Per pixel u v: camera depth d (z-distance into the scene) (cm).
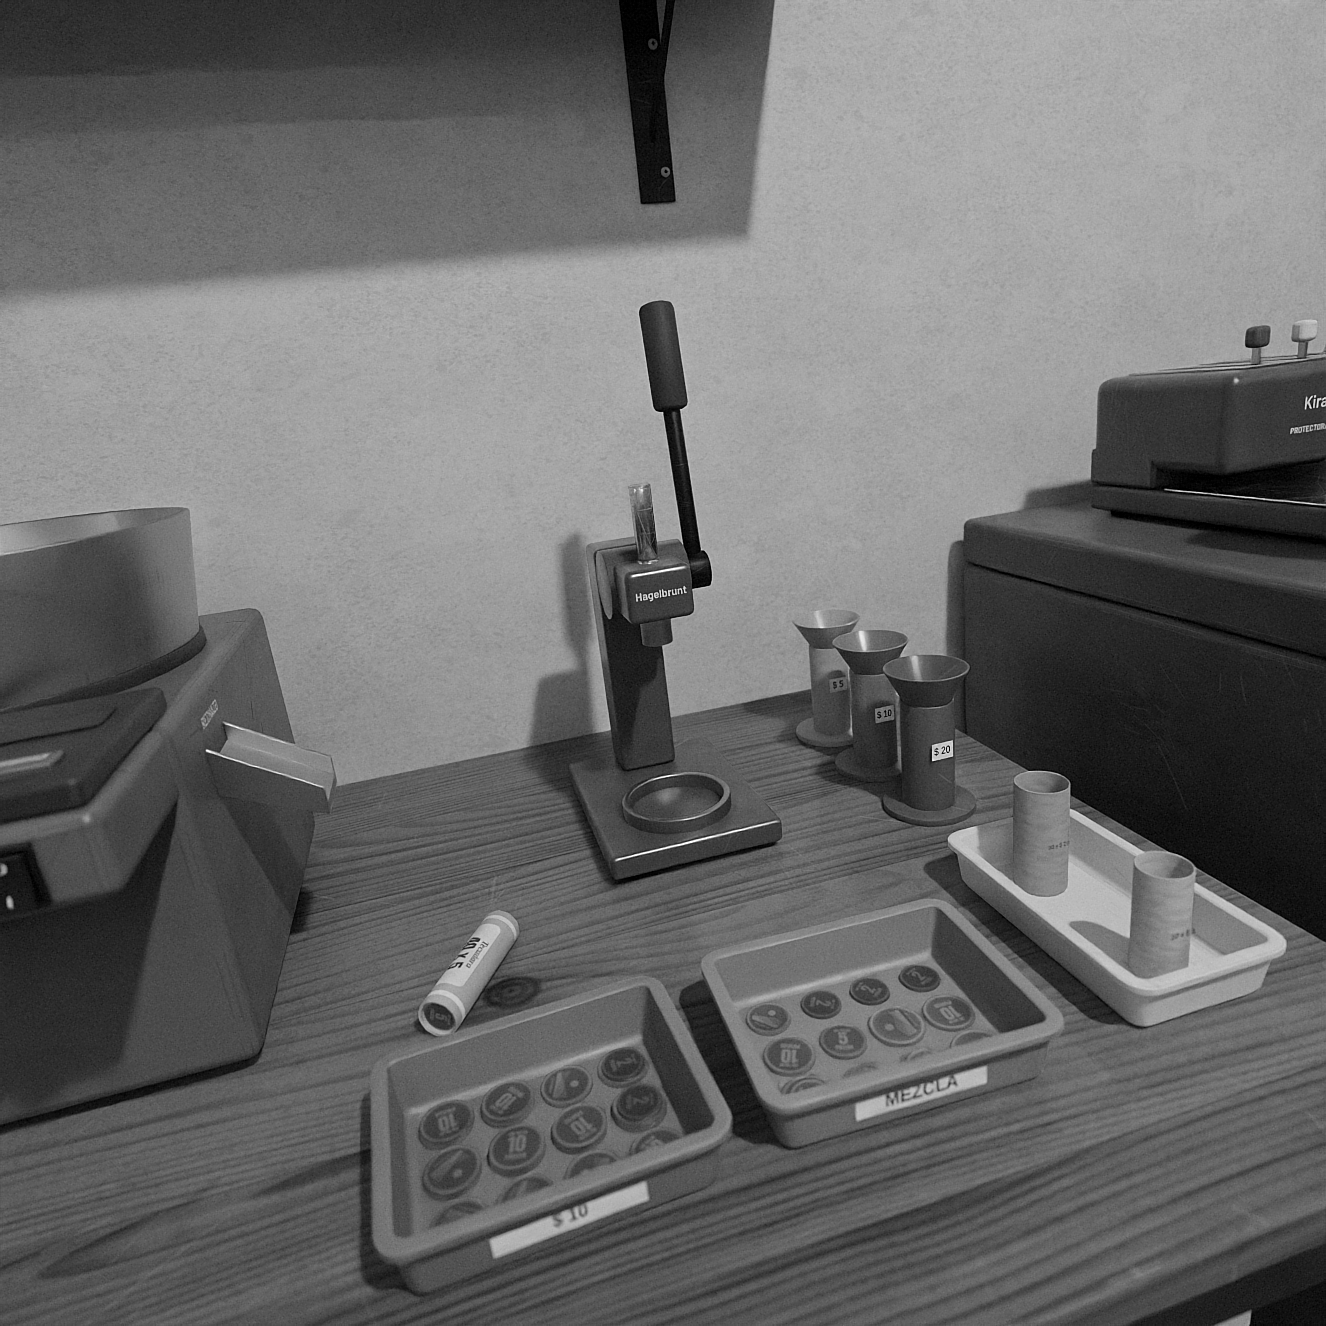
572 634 81.6
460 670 79.7
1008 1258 31.2
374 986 50.3
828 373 81.6
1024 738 83.2
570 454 77.3
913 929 46.4
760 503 83.1
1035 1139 35.7
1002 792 63.8
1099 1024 41.3
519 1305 31.6
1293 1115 35.4
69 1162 40.3
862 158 77.3
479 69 67.9
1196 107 84.3
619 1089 40.3
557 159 71.0
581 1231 33.5
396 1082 39.8
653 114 70.1
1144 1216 32.1
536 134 70.1
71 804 30.6
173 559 48.3
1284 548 61.8
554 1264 32.9
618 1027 42.9
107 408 67.3
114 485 68.7
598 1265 32.7
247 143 65.3
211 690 47.1
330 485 72.8
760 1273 31.7
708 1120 35.5
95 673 43.9
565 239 72.7
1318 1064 37.7
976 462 88.0
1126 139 83.3
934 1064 36.0
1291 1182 32.7
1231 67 84.2
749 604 85.5
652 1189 34.0
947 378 84.8
